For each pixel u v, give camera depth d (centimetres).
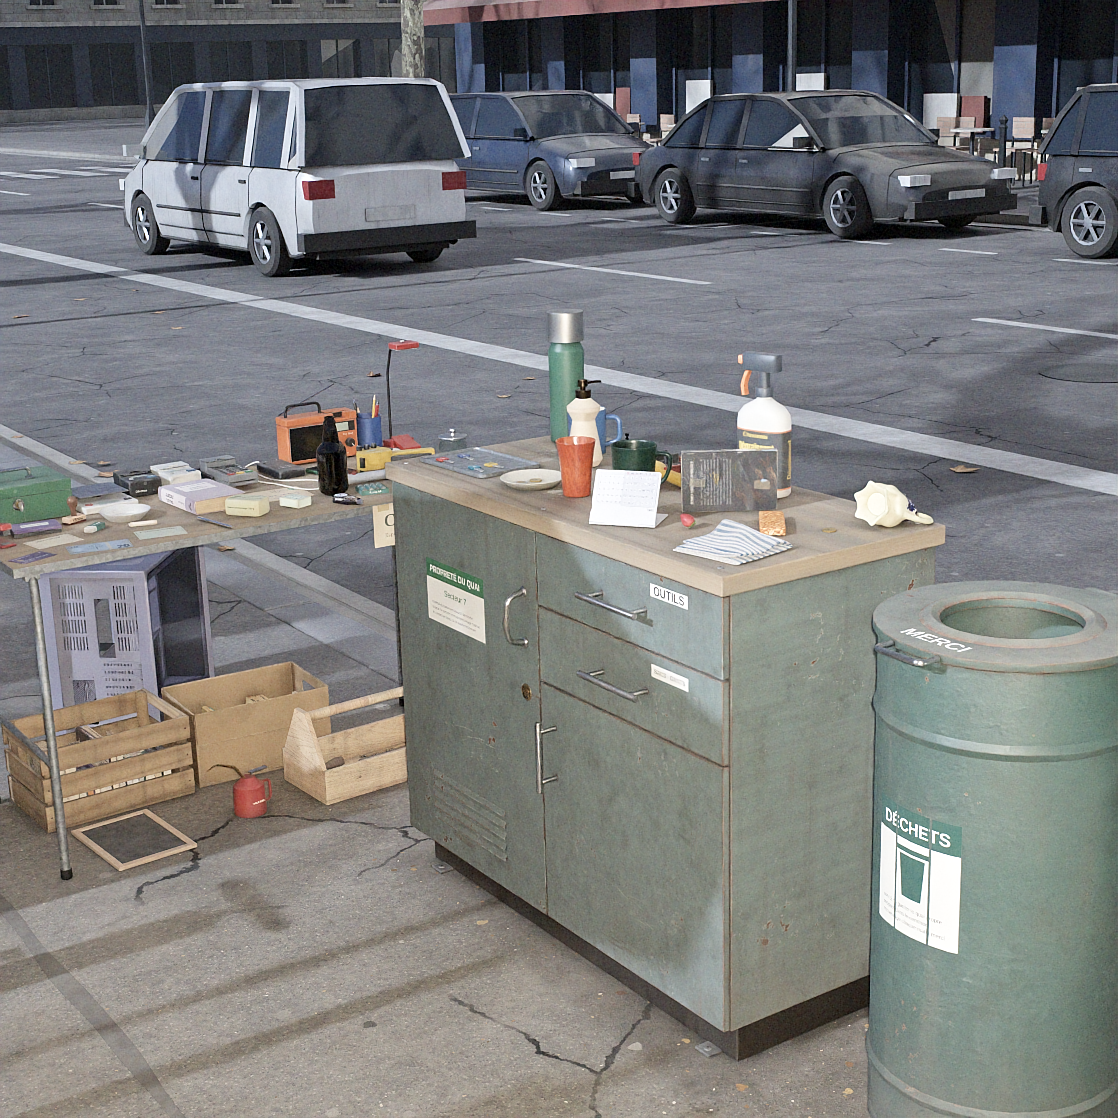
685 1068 304.3
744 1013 301.1
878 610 264.8
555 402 374.5
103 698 436.0
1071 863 249.1
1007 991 254.2
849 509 315.0
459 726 359.0
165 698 442.8
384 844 396.0
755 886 296.1
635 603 298.8
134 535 383.4
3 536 385.8
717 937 295.9
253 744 435.9
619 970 332.6
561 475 329.7
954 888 253.0
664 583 290.8
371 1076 304.6
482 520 336.7
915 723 251.7
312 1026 321.2
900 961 263.7
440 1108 294.7
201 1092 301.3
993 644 247.6
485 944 349.4
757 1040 307.3
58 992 335.8
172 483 422.4
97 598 448.3
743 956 298.0
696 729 290.5
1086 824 248.2
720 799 288.3
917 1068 264.8
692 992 305.0
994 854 249.0
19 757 425.5
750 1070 303.1
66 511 401.6
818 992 310.7
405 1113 293.5
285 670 462.1
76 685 461.7
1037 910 250.4
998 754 244.4
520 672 334.8
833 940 310.1
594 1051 310.4
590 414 350.4
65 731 457.1
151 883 380.2
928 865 255.0
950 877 252.9
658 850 306.1
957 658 243.2
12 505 394.2
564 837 331.9
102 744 410.3
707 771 290.0
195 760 430.3
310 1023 322.2
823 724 297.3
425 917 361.3
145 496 419.0
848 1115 289.4
